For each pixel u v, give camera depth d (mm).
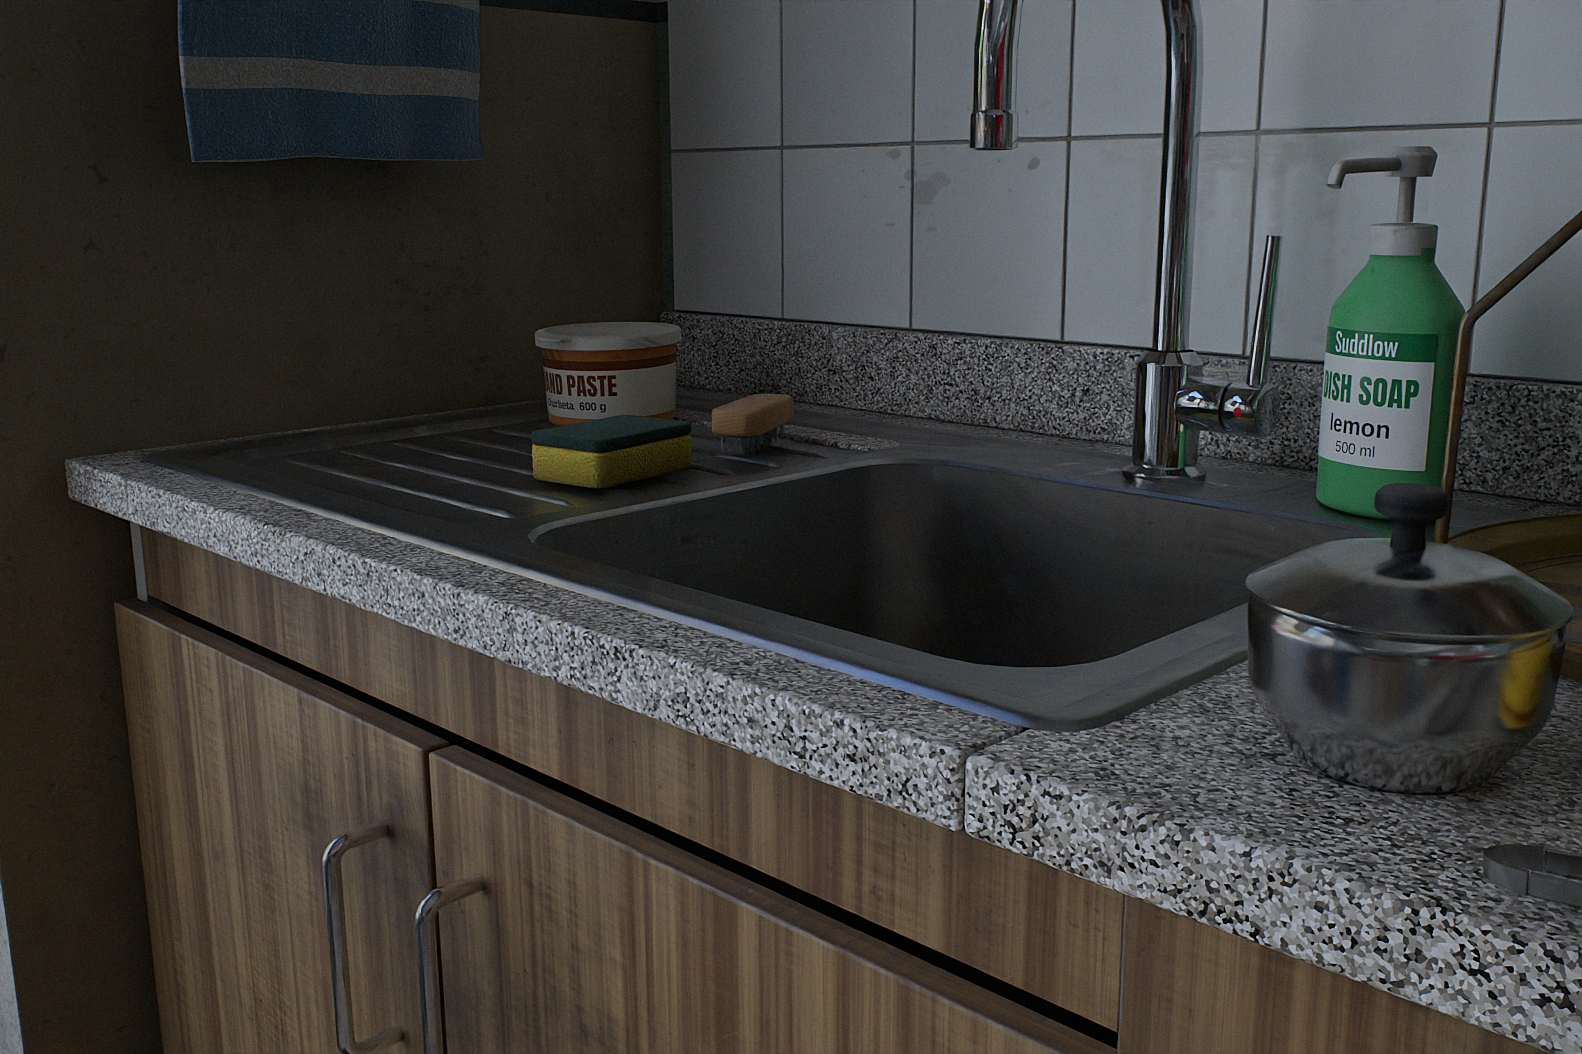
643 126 1399
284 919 959
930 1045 557
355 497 902
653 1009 681
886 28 1191
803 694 554
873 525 1025
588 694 711
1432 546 474
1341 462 835
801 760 552
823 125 1255
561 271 1357
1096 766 484
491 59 1271
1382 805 452
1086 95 1072
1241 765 484
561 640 650
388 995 871
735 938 630
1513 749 449
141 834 1122
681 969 661
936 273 1195
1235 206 1004
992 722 524
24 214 1026
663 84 1400
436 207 1255
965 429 1160
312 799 901
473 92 1175
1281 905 419
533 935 745
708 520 917
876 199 1227
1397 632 433
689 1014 662
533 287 1338
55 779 1099
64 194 1042
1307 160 964
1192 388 915
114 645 1116
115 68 1054
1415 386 800
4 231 1018
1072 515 947
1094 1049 515
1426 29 898
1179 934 469
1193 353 927
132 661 1077
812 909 617
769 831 633
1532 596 449
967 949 562
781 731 557
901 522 1030
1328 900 408
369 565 761
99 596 1102
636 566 879
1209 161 1012
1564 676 570
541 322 1350
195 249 1114
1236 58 987
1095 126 1071
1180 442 929
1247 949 452
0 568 1049
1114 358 1076
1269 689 472
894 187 1211
